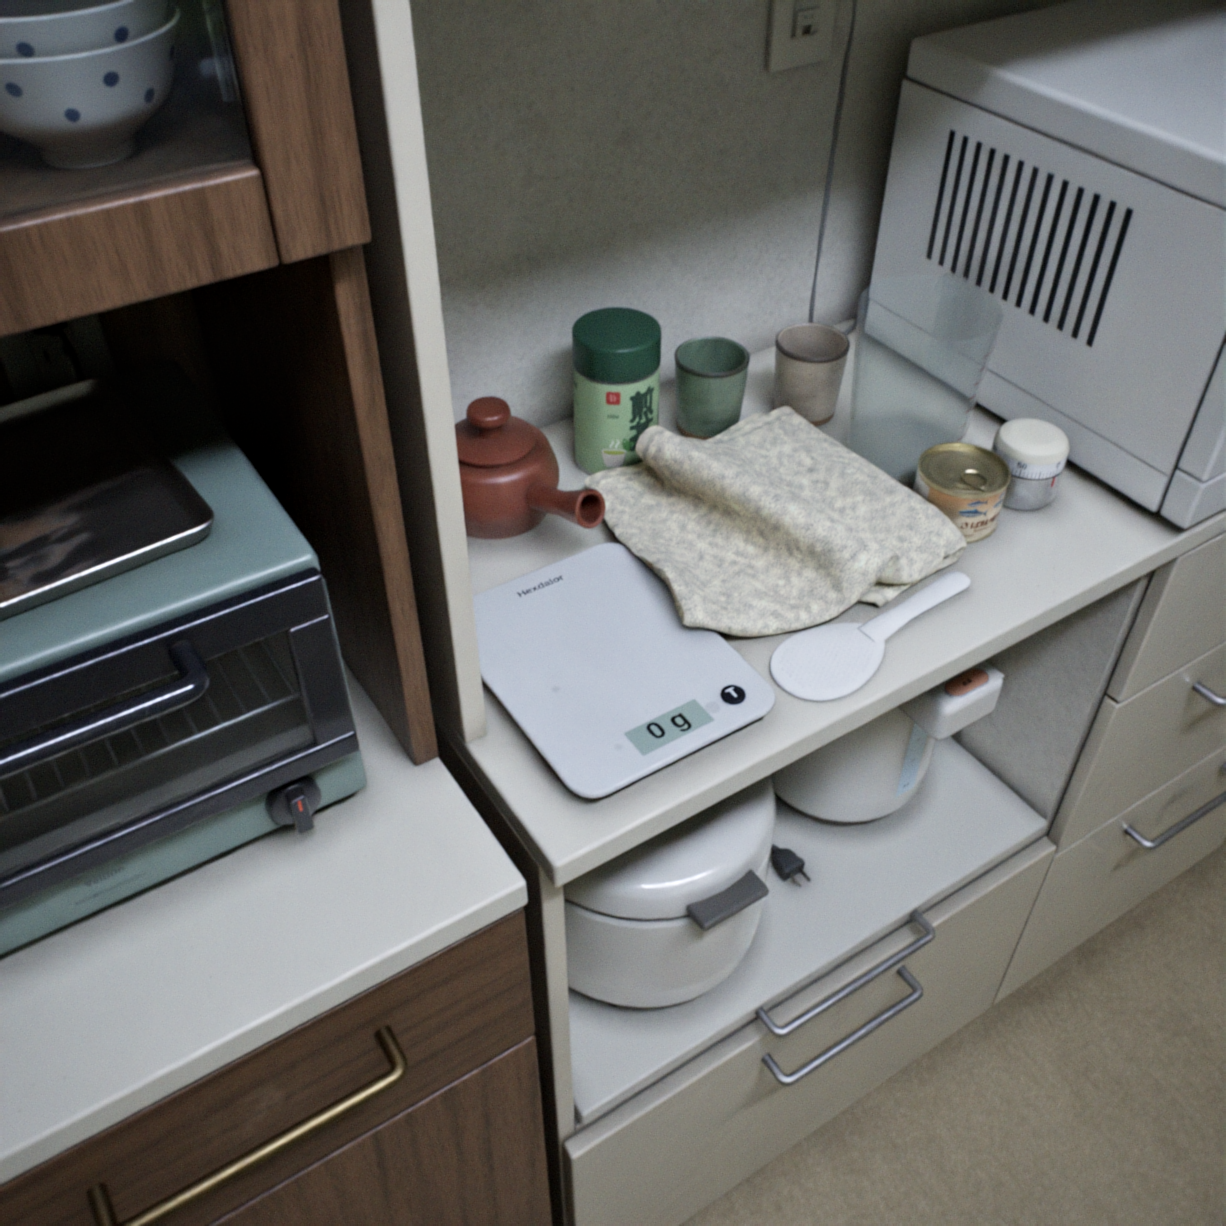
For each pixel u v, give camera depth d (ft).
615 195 3.362
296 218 1.723
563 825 2.566
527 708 2.739
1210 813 5.223
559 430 3.688
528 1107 3.101
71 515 2.200
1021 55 3.316
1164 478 3.255
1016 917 4.517
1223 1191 4.742
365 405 2.051
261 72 1.581
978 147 3.371
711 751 2.723
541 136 3.126
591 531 3.317
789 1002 3.838
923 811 4.266
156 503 2.228
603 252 3.454
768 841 3.411
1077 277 3.252
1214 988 5.402
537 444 3.254
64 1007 2.247
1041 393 3.509
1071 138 3.108
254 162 1.676
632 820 2.577
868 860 4.109
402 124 1.799
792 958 3.826
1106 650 3.716
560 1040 3.128
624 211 3.411
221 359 2.839
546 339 3.521
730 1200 4.710
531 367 3.551
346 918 2.393
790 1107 4.323
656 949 3.373
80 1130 2.116
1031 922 4.665
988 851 4.138
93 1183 2.240
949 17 3.668
